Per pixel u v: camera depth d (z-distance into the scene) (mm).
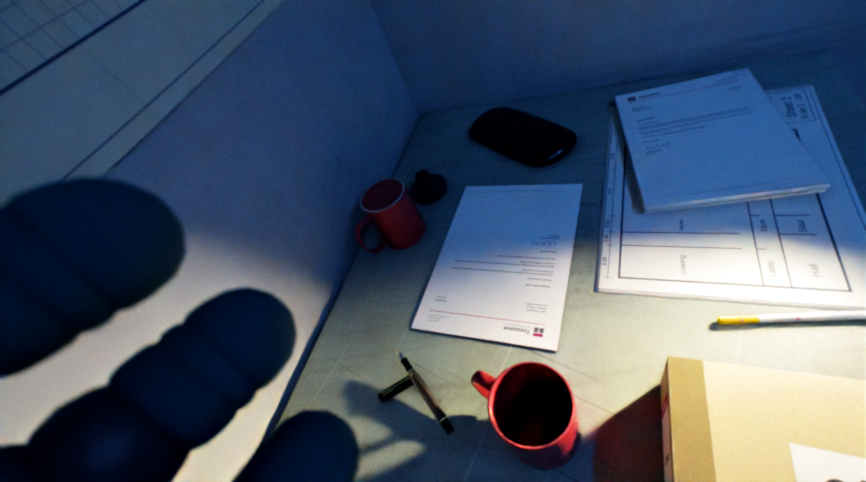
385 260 669
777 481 288
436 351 528
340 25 695
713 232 510
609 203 594
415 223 651
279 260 564
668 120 644
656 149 611
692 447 315
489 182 713
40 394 331
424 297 589
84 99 355
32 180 324
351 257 722
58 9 341
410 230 648
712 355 420
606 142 683
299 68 602
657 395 412
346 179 709
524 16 736
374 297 624
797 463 291
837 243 453
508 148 728
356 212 737
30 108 324
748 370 337
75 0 351
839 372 378
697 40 702
